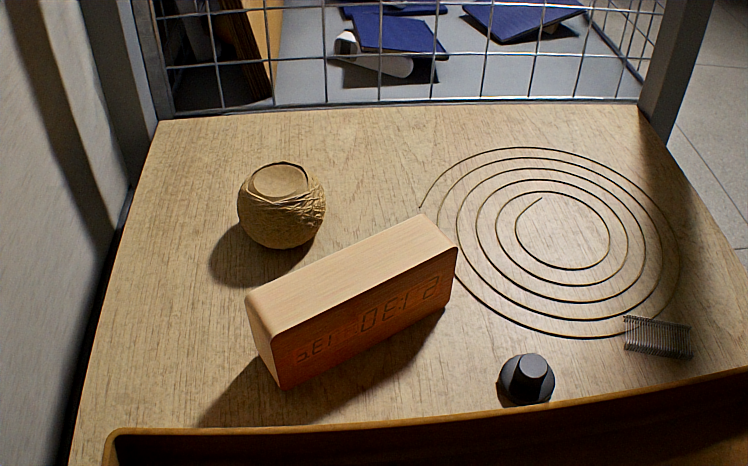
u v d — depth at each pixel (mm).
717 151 988
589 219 527
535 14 961
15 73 450
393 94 814
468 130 627
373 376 407
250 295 371
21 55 459
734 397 375
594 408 347
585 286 467
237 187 554
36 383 462
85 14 501
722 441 351
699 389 355
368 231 513
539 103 807
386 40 840
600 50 944
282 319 357
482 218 526
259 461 350
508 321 442
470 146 605
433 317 445
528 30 940
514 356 410
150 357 412
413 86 831
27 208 475
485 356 419
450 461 354
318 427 330
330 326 376
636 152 606
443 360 417
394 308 409
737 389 370
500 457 355
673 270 479
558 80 858
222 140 610
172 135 617
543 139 618
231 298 456
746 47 1362
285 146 602
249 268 479
